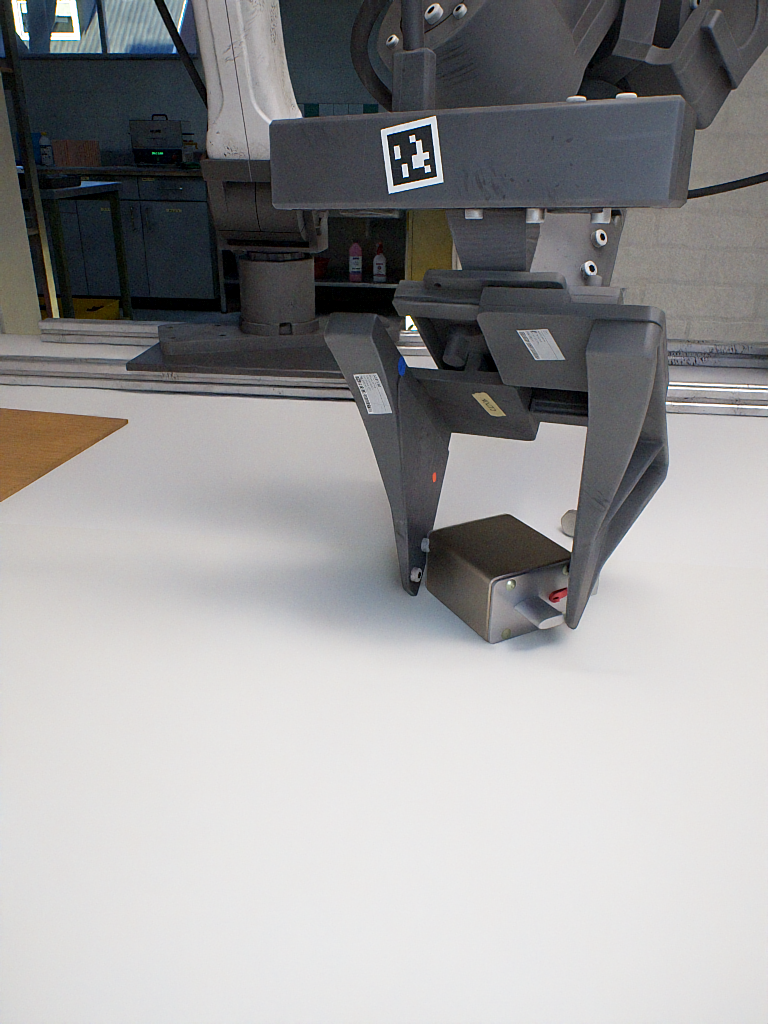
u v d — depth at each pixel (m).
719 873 0.224
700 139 1.459
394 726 0.279
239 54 0.534
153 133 5.220
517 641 0.327
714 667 0.312
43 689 0.295
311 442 0.540
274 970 0.197
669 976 0.196
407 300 0.294
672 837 0.236
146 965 0.198
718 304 1.575
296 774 0.257
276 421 0.579
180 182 5.167
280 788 0.252
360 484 0.475
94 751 0.266
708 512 0.444
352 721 0.281
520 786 0.254
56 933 0.205
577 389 0.304
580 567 0.304
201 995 0.191
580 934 0.207
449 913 0.212
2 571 0.375
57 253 3.526
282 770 0.259
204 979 0.195
